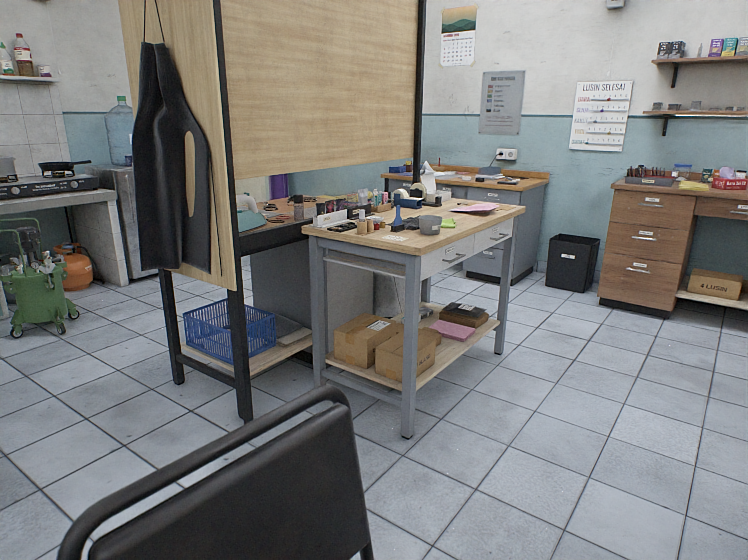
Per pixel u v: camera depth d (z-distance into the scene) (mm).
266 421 735
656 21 3228
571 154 3736
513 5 3710
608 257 3260
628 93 3410
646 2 3233
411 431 2002
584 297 3561
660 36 3235
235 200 1796
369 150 2415
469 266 3877
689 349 2789
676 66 3185
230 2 1657
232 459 1887
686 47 3171
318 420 777
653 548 1514
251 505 679
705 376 2504
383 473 1820
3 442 1975
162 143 1777
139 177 1811
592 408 2227
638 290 3204
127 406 2220
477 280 3905
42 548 1500
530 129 3865
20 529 1567
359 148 2351
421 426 2092
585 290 3648
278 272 2551
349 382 2127
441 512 1644
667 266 3071
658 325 3101
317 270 2062
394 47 2413
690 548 1514
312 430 759
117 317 3168
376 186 4858
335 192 5182
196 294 3571
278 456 710
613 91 3460
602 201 3693
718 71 3108
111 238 3606
